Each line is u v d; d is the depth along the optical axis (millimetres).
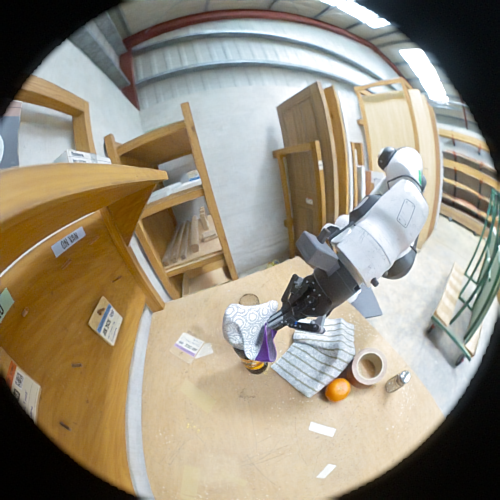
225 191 1787
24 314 76
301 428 193
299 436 175
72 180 77
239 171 1728
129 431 168
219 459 144
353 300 628
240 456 151
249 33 865
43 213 61
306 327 209
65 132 244
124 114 782
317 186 1205
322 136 1006
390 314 1019
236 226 1999
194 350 468
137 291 572
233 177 1741
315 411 223
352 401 204
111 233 486
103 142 533
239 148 1614
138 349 467
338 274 193
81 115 258
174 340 521
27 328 76
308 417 215
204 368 408
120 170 171
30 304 105
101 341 275
